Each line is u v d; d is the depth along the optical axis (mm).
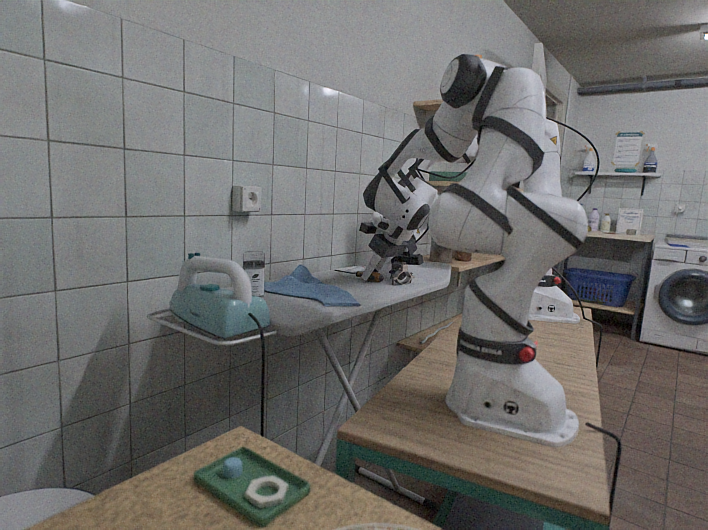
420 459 667
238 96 1259
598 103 4478
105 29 964
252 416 1467
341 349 1816
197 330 917
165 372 1190
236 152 1278
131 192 1055
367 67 1707
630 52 3443
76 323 996
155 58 1058
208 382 1307
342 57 1586
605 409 2613
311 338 1655
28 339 926
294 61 1408
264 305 932
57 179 929
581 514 574
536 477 627
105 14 961
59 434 999
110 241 1032
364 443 707
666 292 3729
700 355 3670
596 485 616
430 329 2405
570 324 1427
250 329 910
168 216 1140
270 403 1526
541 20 2923
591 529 571
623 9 2696
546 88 3575
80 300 997
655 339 3840
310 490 623
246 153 1307
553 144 1415
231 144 1262
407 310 2221
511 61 2898
